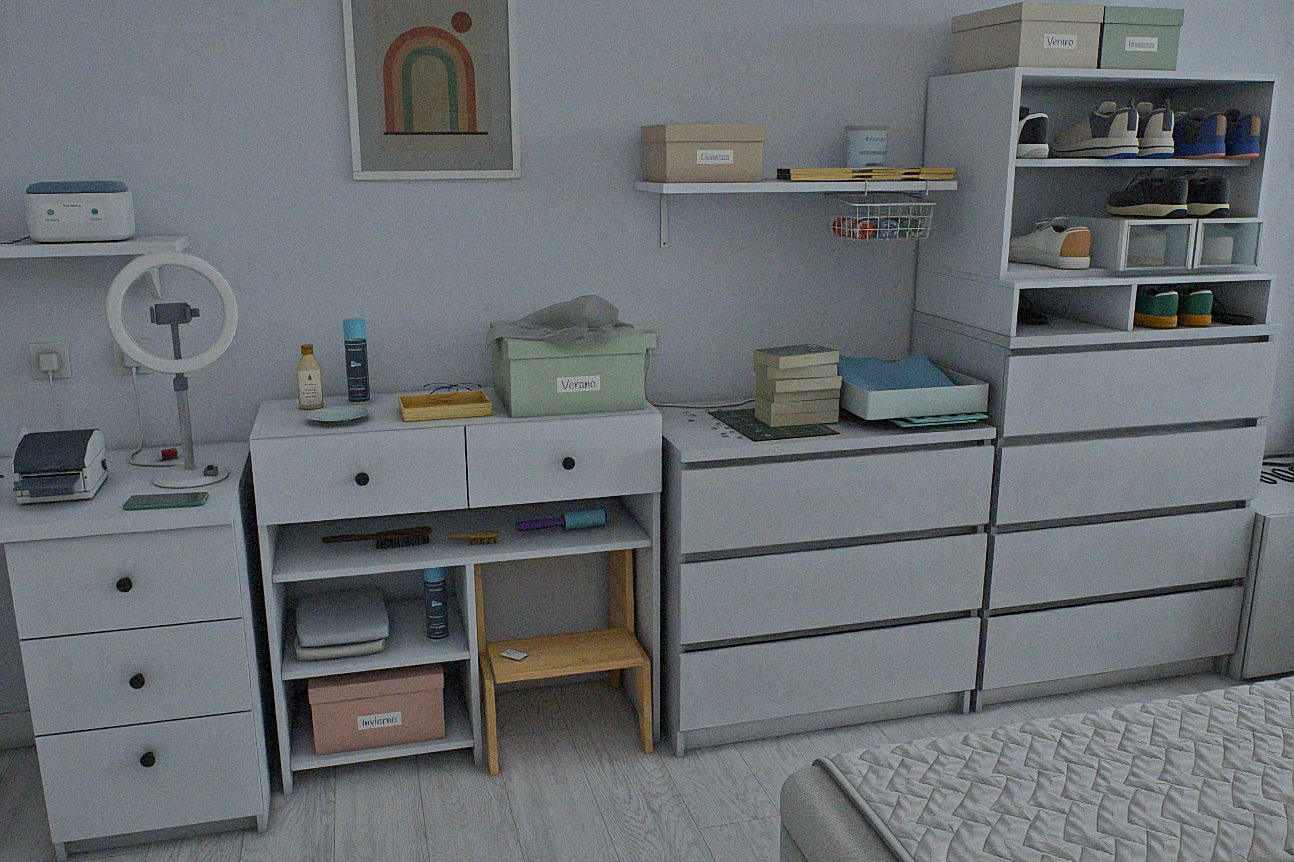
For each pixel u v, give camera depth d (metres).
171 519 2.116
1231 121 2.788
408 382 2.736
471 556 2.486
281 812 2.427
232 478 2.347
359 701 2.522
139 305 2.531
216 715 2.251
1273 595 2.938
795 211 2.893
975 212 2.708
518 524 2.608
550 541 2.581
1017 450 2.665
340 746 2.537
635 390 2.511
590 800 2.472
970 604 2.738
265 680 2.563
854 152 2.765
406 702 2.553
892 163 2.932
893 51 2.858
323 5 2.481
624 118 2.719
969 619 2.752
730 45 2.743
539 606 2.941
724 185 2.542
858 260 2.973
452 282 2.705
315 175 2.564
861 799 1.687
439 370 2.749
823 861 1.613
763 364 2.642
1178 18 2.589
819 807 1.694
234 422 2.650
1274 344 2.793
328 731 2.520
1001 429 2.651
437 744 2.575
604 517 2.663
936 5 2.858
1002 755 1.802
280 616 2.527
